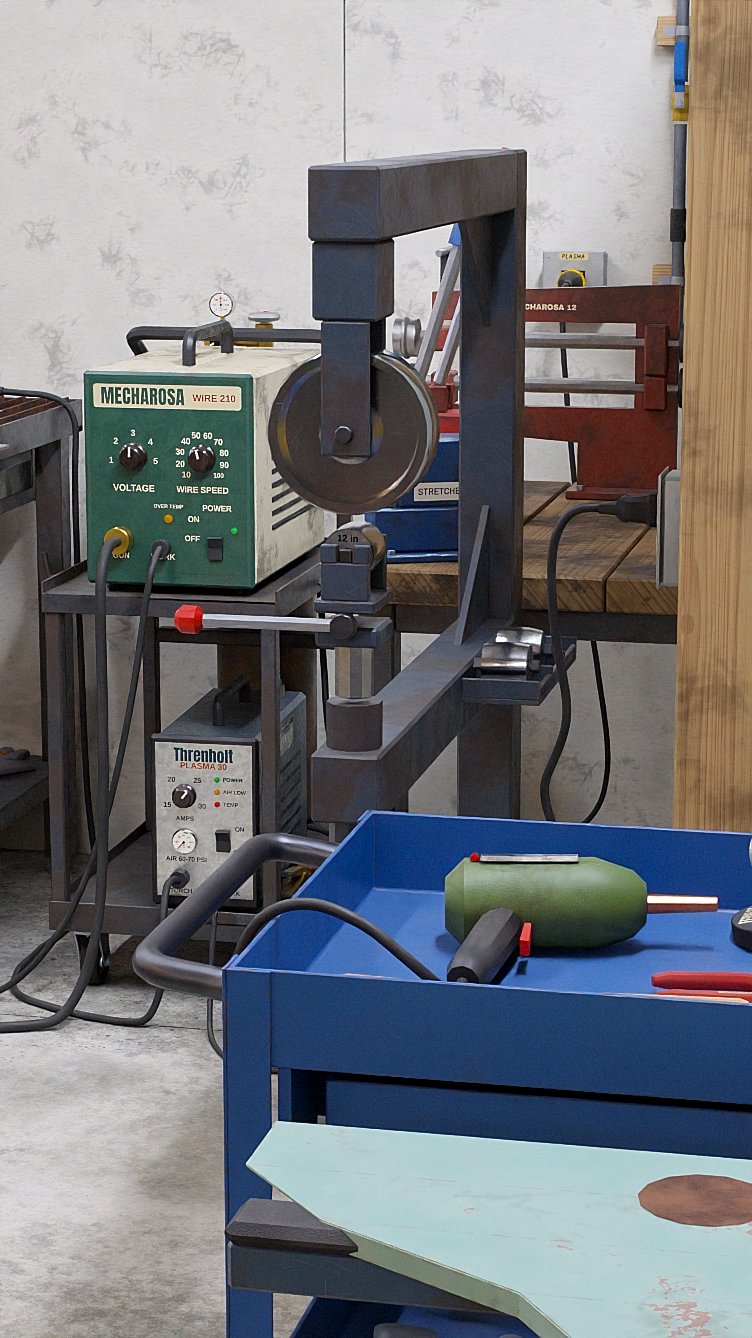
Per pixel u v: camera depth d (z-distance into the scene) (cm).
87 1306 334.4
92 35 500.2
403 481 249.3
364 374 247.0
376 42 489.2
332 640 253.1
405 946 216.7
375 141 492.7
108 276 508.4
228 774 438.6
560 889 212.9
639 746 503.7
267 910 200.9
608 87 481.9
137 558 432.6
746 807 237.5
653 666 500.2
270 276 501.7
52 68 503.1
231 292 503.9
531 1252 157.8
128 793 527.6
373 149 493.0
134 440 428.9
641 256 486.3
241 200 500.1
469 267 303.7
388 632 255.9
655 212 484.3
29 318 513.3
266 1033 190.0
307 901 200.2
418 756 270.6
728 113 226.5
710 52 225.8
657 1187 167.1
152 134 501.4
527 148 487.0
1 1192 369.0
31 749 530.2
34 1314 332.2
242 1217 163.1
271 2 491.9
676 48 469.5
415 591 336.1
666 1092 184.8
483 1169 170.0
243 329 461.8
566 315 393.9
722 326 230.0
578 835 227.4
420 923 222.7
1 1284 340.5
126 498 431.1
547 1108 190.6
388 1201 165.1
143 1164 378.7
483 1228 161.1
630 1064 184.9
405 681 285.9
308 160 496.0
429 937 219.0
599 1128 190.0
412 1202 164.9
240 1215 163.4
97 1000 447.1
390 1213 163.3
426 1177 168.7
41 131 505.8
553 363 493.5
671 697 500.6
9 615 525.8
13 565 523.6
